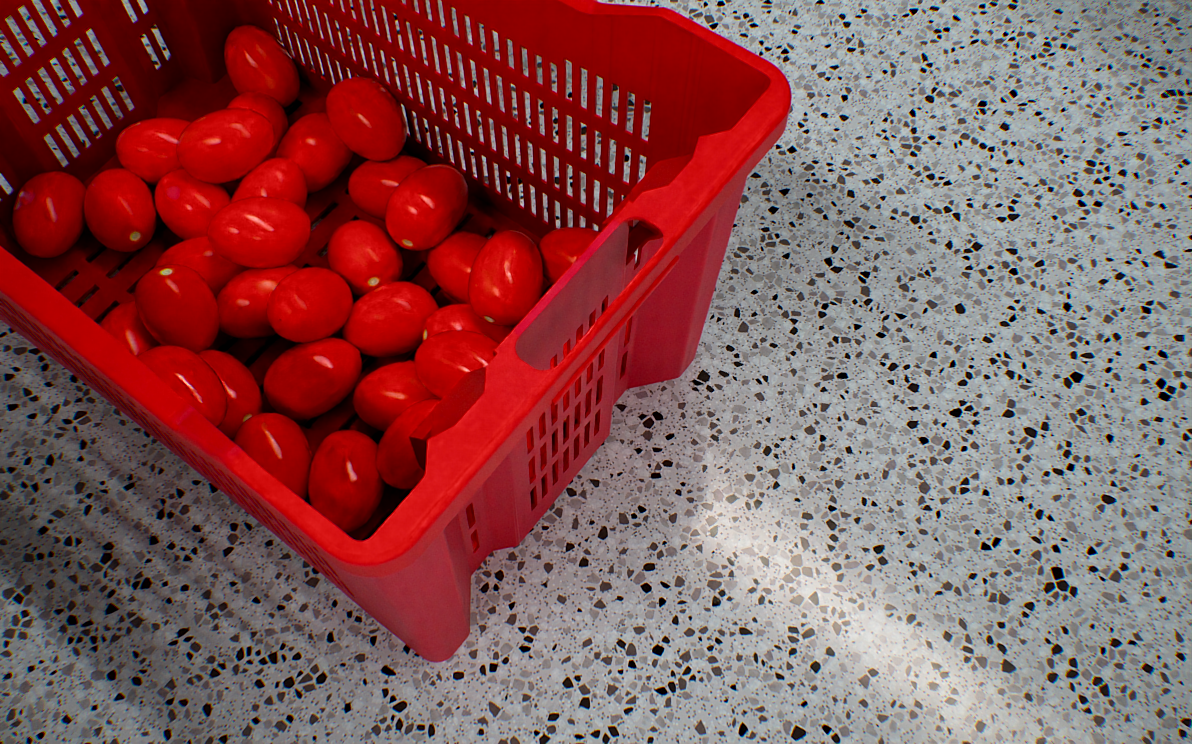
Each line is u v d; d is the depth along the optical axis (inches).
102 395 33.91
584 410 29.94
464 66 31.78
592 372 28.49
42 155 35.47
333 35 35.34
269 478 21.06
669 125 28.41
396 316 33.15
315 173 35.92
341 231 34.57
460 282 33.87
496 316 32.01
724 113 26.82
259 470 21.12
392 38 33.13
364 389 32.38
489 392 21.80
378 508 32.55
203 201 34.80
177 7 36.50
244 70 37.11
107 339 23.40
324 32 35.60
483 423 21.52
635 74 27.73
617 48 27.38
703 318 32.77
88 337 23.42
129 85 36.76
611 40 27.29
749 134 24.39
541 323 23.27
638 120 28.97
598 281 24.75
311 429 33.61
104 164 37.66
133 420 33.74
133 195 35.03
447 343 31.00
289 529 27.89
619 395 34.34
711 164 24.06
